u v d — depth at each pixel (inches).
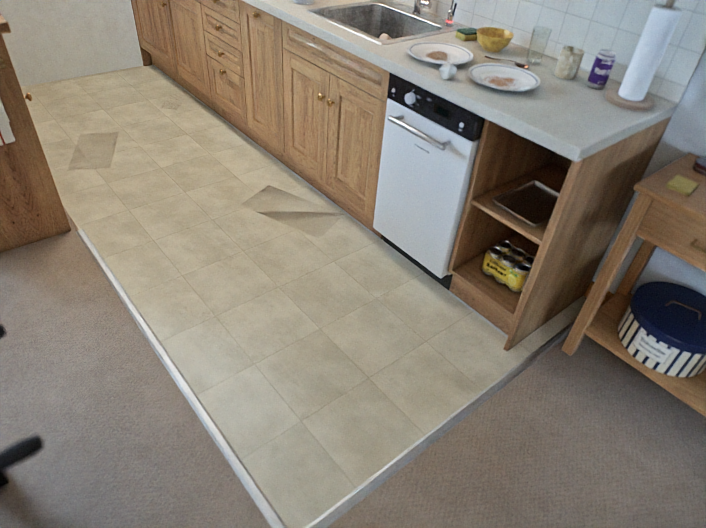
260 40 103.68
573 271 81.33
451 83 70.36
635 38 71.27
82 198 105.29
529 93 69.55
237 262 93.56
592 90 72.05
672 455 69.71
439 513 61.59
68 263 90.28
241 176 115.93
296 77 98.84
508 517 61.80
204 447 65.91
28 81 144.08
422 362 78.90
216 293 87.15
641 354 73.30
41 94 140.78
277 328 82.12
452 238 82.03
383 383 75.41
